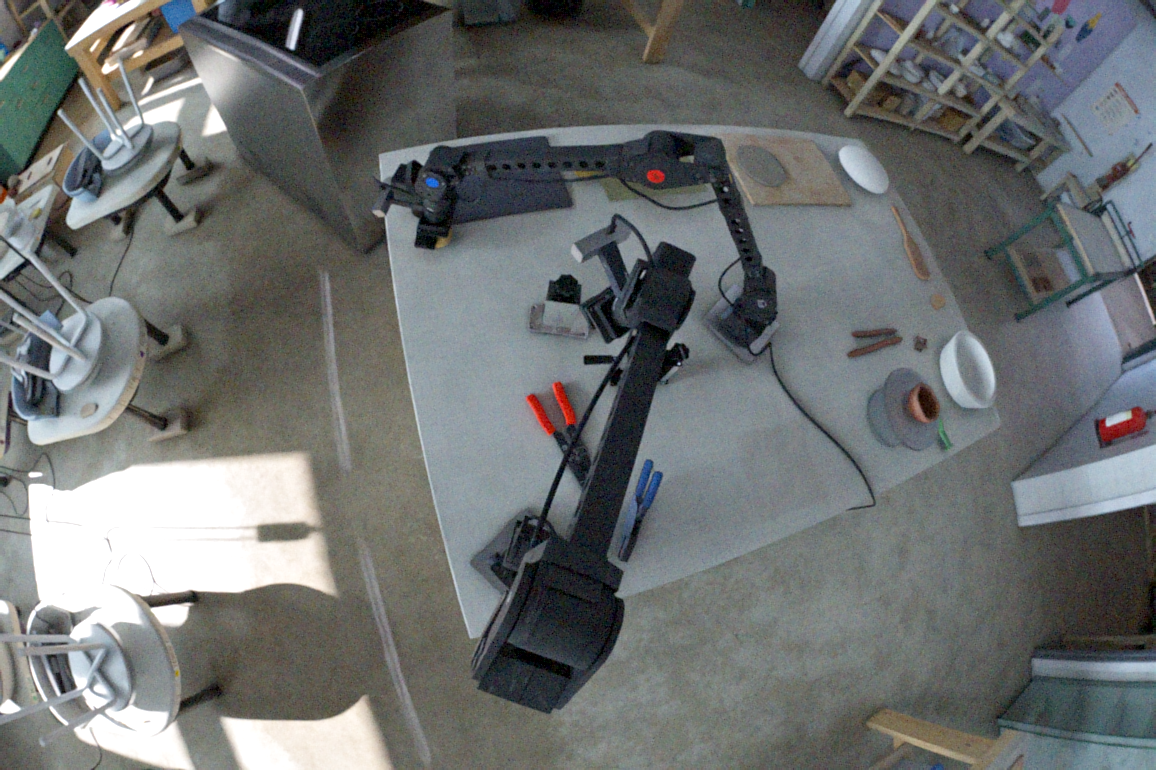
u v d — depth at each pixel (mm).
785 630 1680
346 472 1644
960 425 1118
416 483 1669
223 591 1451
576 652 312
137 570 1396
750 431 1013
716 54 2661
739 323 1003
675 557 920
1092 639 1520
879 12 1937
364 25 1111
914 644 1718
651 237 1118
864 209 1289
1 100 1139
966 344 1148
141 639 998
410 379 949
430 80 1389
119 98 1968
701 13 2857
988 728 1614
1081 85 2054
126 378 1206
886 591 1773
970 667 1711
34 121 1649
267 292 1785
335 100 1138
